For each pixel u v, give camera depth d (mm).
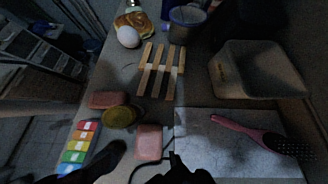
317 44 194
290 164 187
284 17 186
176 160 91
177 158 96
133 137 197
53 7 812
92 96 197
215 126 207
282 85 187
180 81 251
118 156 155
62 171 152
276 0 208
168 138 200
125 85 239
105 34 1015
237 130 194
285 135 207
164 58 276
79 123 179
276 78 196
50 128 948
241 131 194
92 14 797
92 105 191
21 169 822
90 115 209
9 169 797
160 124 209
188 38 268
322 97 182
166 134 202
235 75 165
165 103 227
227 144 195
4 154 809
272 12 192
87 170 82
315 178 174
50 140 912
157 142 174
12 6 733
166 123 211
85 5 726
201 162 181
